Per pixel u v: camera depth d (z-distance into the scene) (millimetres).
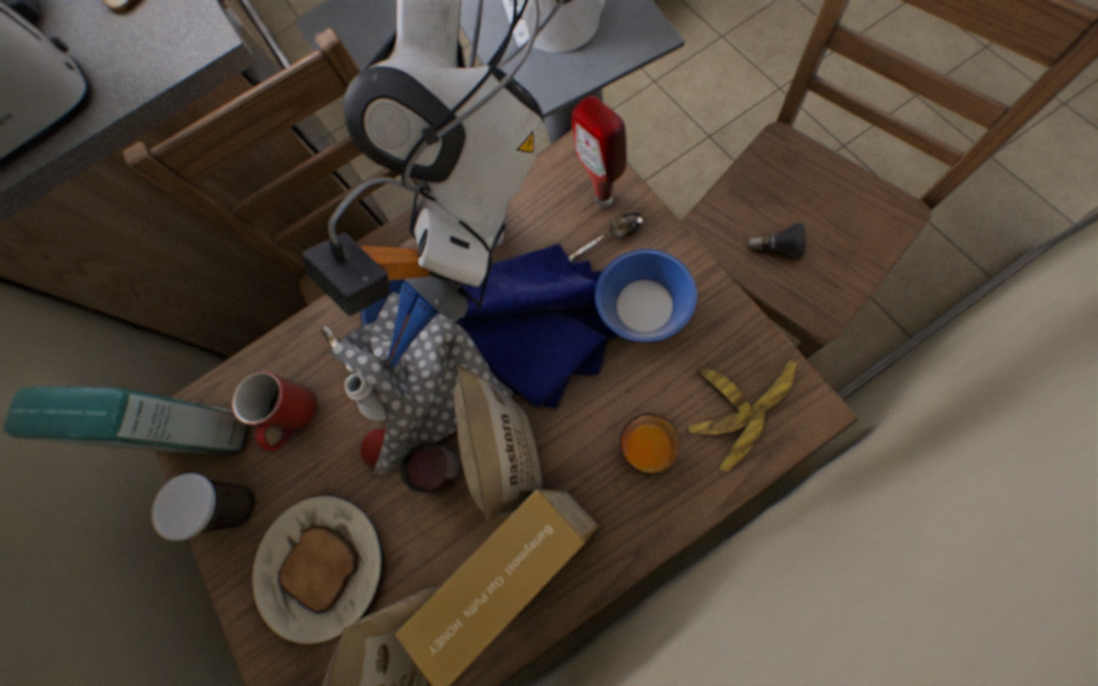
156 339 1267
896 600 286
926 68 917
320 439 827
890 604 286
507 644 708
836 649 281
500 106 461
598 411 785
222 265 1211
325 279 458
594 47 953
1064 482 282
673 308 797
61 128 861
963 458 412
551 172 916
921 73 923
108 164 896
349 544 759
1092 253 872
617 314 805
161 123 893
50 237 937
